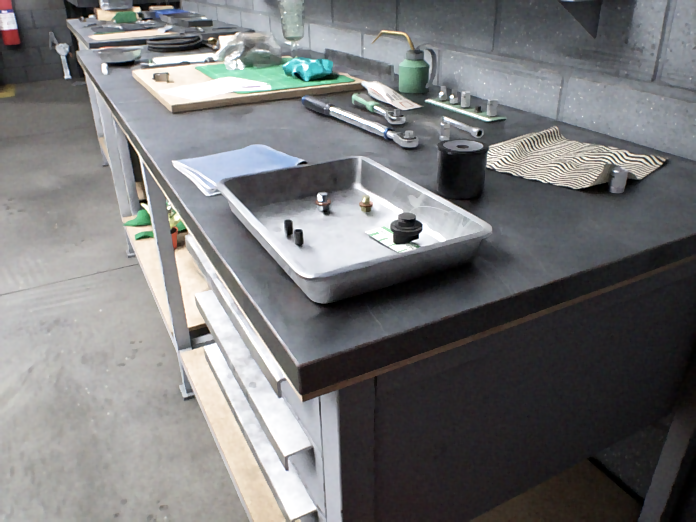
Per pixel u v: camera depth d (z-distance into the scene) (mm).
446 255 564
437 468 696
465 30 1308
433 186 798
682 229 663
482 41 1267
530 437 771
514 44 1183
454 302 529
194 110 1233
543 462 817
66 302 2213
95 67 1799
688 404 937
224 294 718
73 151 4025
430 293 544
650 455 1109
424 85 1346
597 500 1143
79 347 1950
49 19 6433
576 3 929
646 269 633
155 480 1441
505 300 537
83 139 4301
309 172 765
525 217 699
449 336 520
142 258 2122
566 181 806
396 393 603
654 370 867
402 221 615
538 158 901
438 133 1040
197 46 2142
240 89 1317
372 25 1658
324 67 1427
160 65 1711
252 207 734
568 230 664
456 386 646
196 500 1386
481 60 1283
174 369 1840
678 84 890
